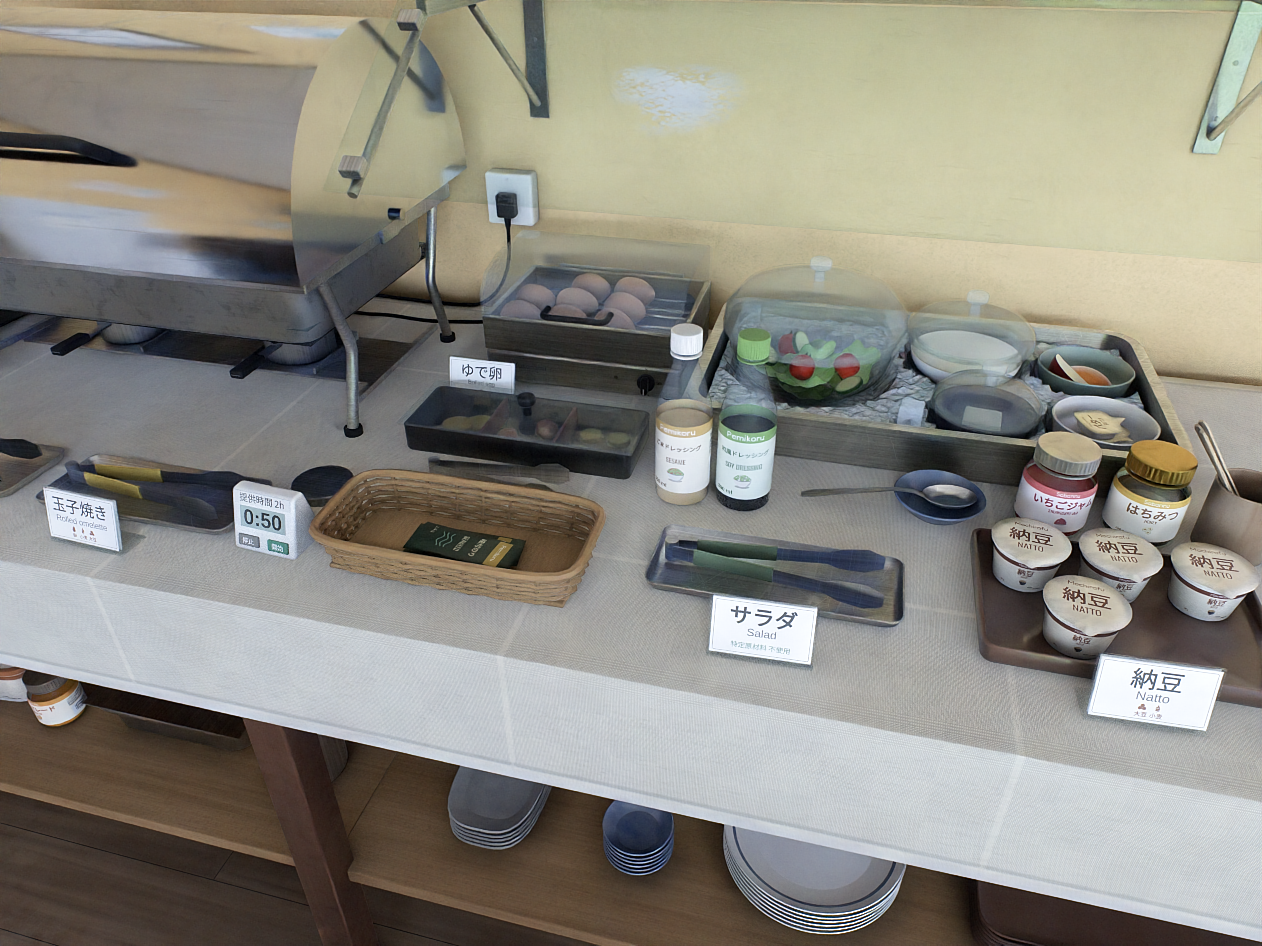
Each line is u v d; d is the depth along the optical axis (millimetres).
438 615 806
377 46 968
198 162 875
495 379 1113
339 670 830
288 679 859
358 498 913
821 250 1248
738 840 1131
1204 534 863
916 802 728
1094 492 869
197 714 1294
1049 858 725
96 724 1365
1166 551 878
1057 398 1041
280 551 870
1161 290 1163
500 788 1215
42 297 1064
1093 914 1054
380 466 1013
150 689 930
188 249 903
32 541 900
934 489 937
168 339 1233
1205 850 678
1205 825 664
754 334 852
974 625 792
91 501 867
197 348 1209
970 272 1212
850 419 967
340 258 953
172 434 1074
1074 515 873
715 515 932
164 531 913
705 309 1211
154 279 1004
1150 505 851
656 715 752
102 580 849
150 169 887
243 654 856
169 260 916
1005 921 1047
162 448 1047
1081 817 691
